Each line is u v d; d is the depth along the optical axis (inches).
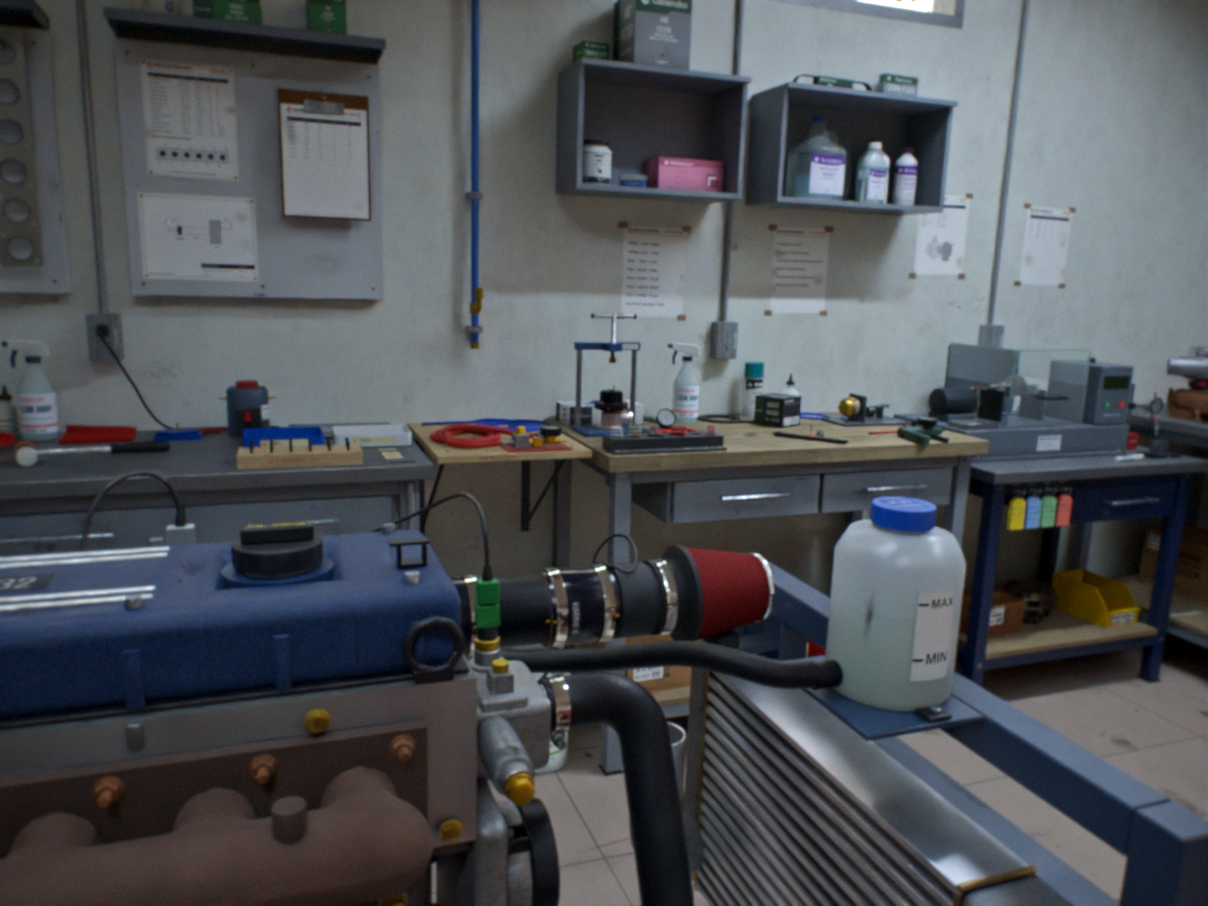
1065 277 135.48
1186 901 24.58
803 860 35.65
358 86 95.80
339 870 21.02
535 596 38.04
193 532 33.74
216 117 91.80
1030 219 131.09
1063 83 128.47
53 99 86.98
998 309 132.37
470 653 37.38
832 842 33.97
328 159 94.84
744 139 105.09
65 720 22.42
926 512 30.56
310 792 24.00
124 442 89.46
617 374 113.90
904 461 103.79
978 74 123.38
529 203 105.92
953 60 121.62
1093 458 118.37
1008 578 143.45
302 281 97.68
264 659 23.93
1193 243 142.97
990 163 126.89
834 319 123.17
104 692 22.72
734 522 124.05
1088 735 110.16
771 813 38.18
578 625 38.38
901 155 121.33
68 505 75.16
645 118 108.32
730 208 113.79
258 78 92.46
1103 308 139.22
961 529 108.44
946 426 115.72
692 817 45.13
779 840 37.65
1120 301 140.12
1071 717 114.66
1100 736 110.00
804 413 121.79
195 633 23.21
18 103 84.69
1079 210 133.90
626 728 30.59
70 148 89.38
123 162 89.85
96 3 87.78
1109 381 119.40
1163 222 139.97
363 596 24.80
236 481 78.01
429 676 25.10
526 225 106.30
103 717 22.76
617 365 113.66
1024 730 29.76
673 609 39.77
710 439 94.88
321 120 93.90
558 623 37.99
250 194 94.29
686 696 99.78
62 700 22.44
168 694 23.34
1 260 86.65
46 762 22.12
